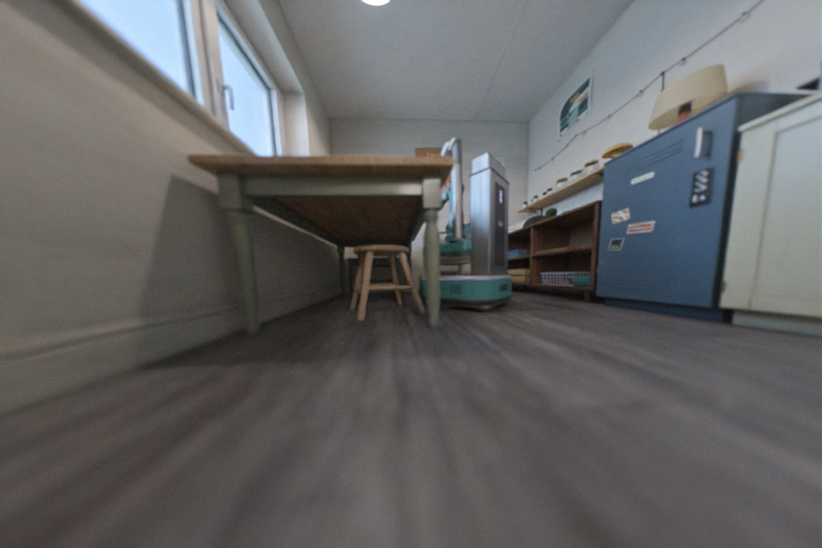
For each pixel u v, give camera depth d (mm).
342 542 139
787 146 531
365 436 230
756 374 345
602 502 160
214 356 477
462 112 1857
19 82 310
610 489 169
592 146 1370
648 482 174
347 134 1904
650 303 869
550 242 1551
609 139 1262
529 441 219
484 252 933
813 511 151
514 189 2044
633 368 376
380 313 967
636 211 863
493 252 946
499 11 1144
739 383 320
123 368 400
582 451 205
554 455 201
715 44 840
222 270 658
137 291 440
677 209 738
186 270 545
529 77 1536
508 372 371
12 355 289
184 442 227
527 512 154
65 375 330
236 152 739
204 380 365
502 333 608
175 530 148
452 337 581
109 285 397
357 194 627
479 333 613
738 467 185
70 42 361
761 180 568
